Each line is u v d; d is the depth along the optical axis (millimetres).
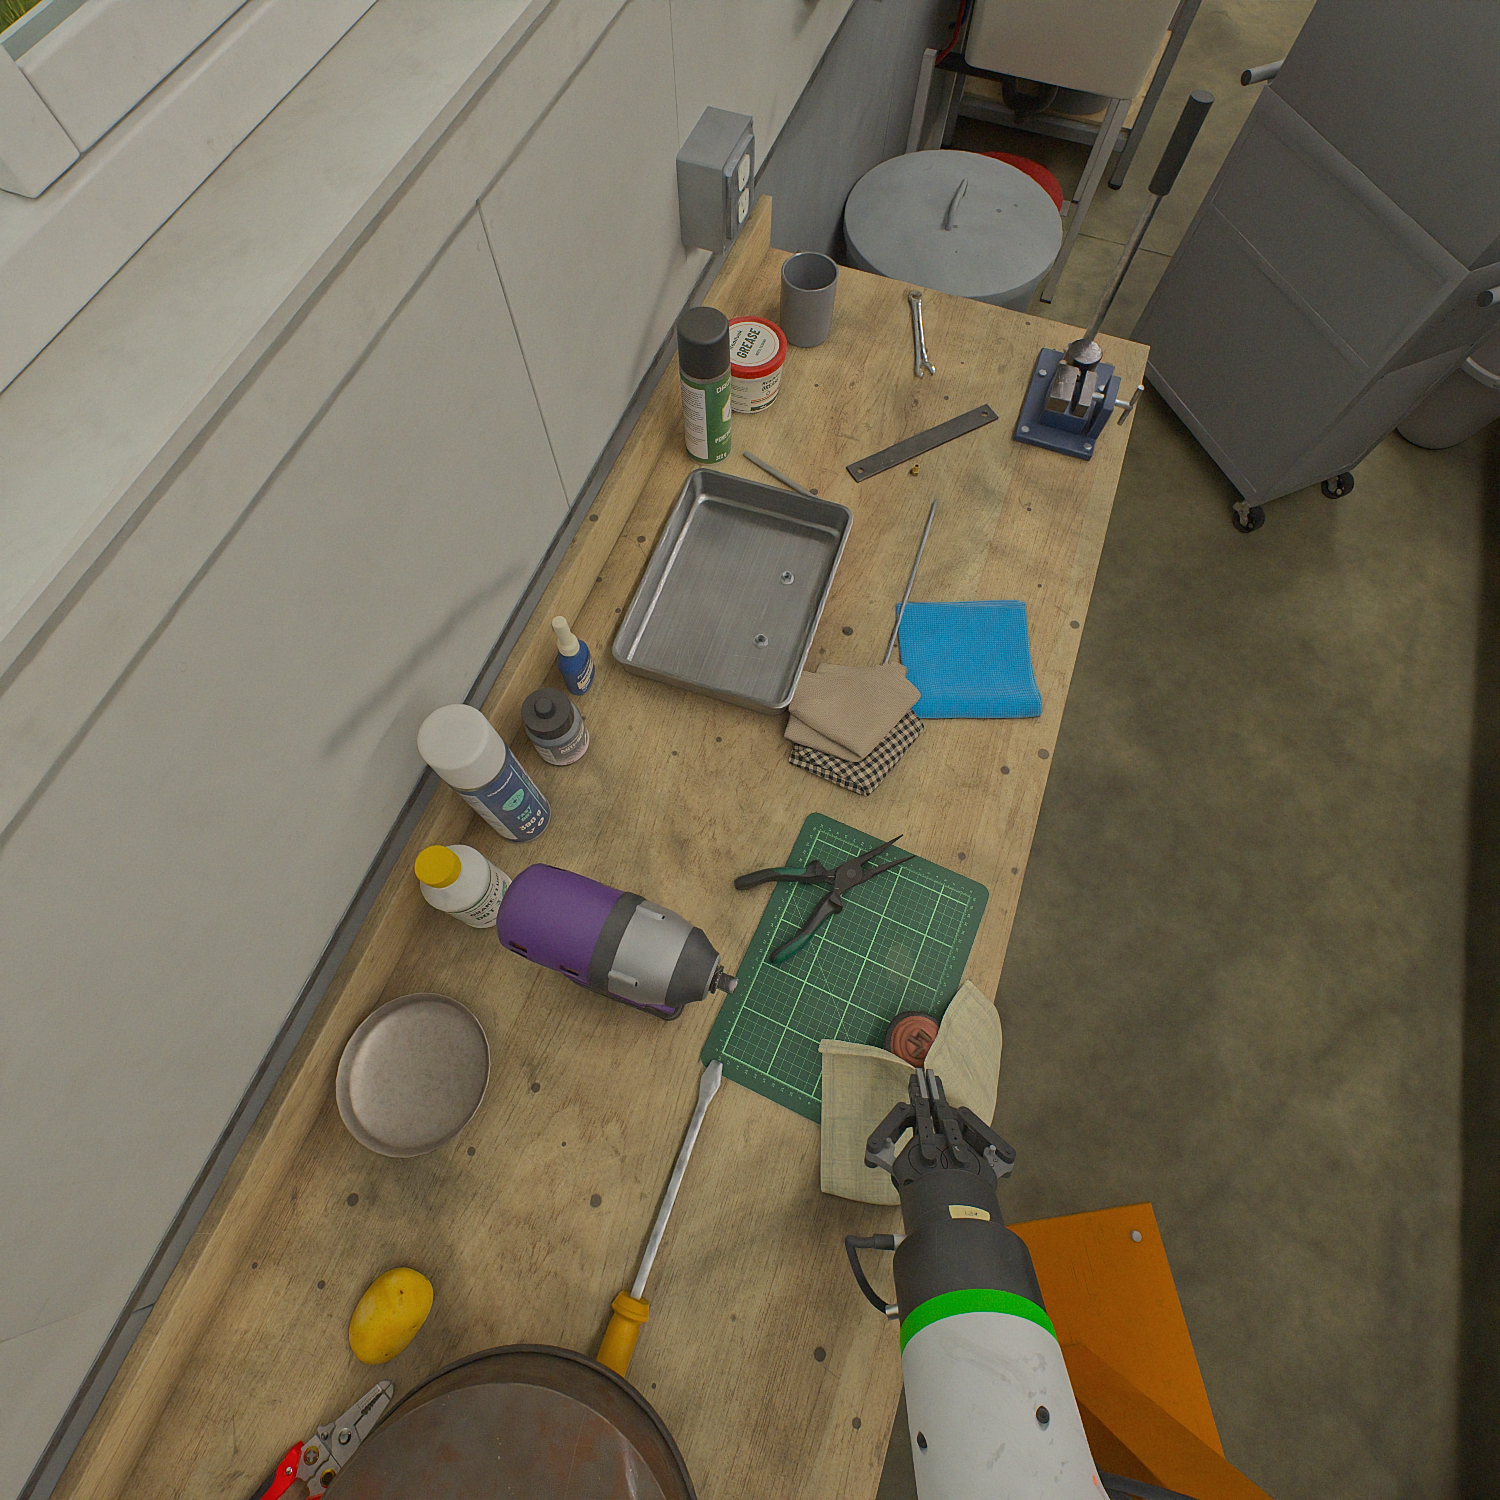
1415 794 1878
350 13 515
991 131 2805
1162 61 2355
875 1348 720
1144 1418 1159
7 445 390
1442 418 2142
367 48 515
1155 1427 1130
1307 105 1625
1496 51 1329
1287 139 1682
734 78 965
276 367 457
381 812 749
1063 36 1894
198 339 417
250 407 449
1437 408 2135
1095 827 1842
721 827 905
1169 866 1808
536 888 614
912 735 933
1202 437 2158
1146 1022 1681
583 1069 807
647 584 985
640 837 899
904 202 1700
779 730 950
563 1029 822
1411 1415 1430
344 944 764
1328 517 2181
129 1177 584
